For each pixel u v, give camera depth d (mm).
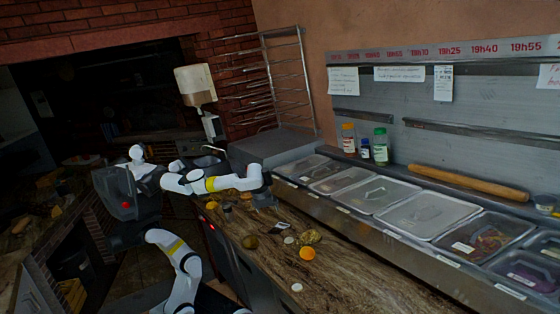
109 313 2721
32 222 2479
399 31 1513
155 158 3746
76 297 2742
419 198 1498
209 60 2397
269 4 2263
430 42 1409
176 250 2114
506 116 1263
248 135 2686
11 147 3578
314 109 2272
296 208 2053
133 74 3084
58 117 3940
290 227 1866
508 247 1147
